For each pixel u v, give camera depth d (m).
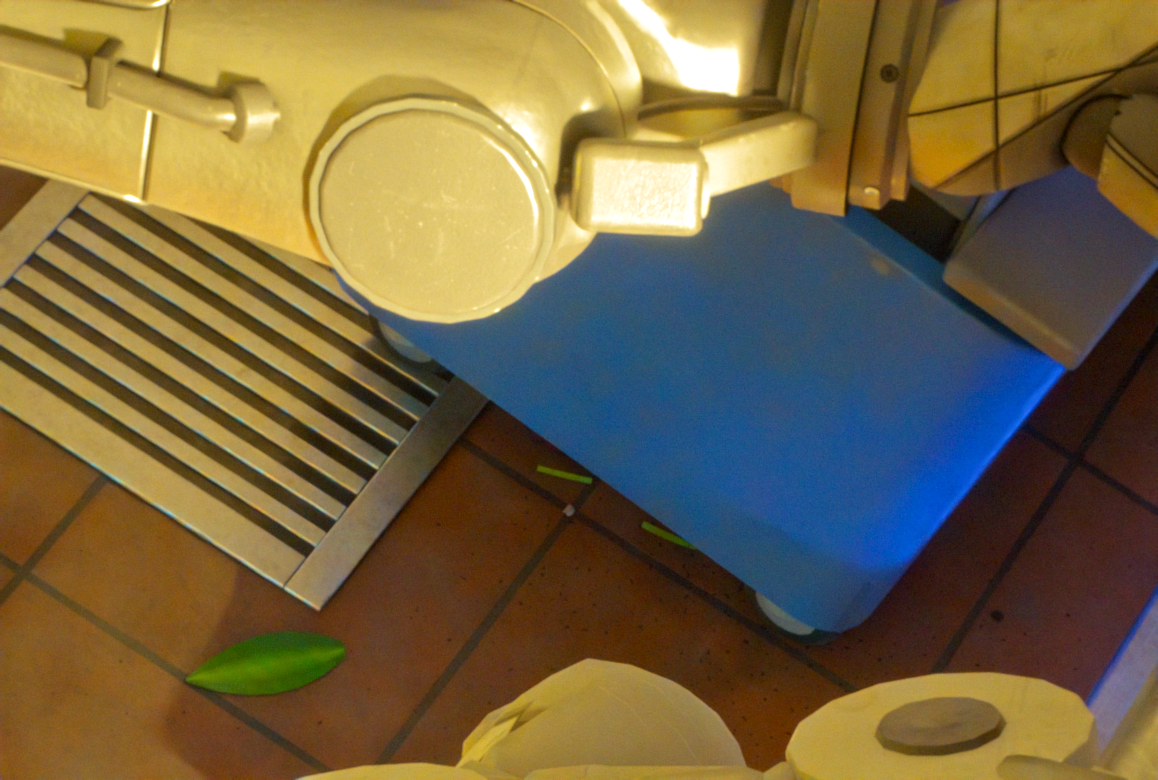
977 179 0.719
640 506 1.631
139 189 0.690
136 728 1.632
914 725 0.167
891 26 0.710
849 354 1.420
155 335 1.730
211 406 1.718
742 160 0.694
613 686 0.187
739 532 1.591
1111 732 1.495
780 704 1.702
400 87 0.661
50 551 1.666
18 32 0.674
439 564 1.702
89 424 1.697
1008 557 1.766
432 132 0.655
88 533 1.674
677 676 1.699
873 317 1.389
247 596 1.675
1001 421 1.412
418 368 1.739
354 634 1.676
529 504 1.727
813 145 0.716
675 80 0.710
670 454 1.576
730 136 0.691
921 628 1.737
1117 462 1.805
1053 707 0.168
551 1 0.683
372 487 1.710
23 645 1.641
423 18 0.669
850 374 1.431
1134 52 0.693
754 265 1.414
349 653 1.671
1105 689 1.504
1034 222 1.329
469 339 1.611
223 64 0.668
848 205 0.758
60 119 0.681
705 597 1.722
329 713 1.655
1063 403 1.816
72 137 0.683
